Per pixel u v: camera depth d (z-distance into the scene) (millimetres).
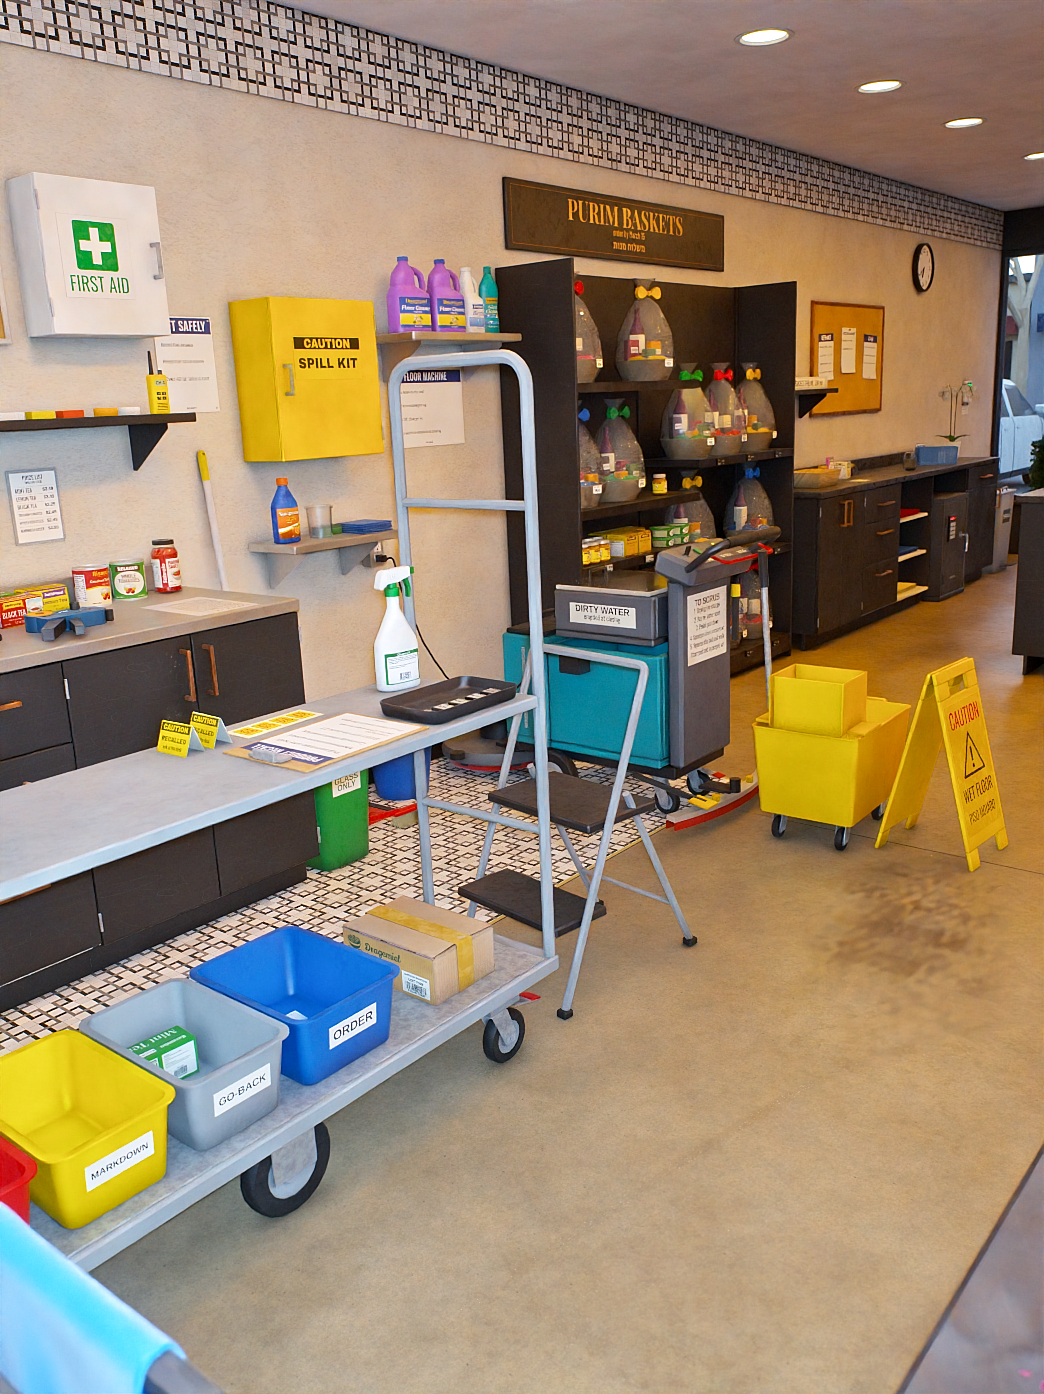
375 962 2312
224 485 3912
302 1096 2128
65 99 3325
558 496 4848
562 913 2845
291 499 3944
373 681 4568
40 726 2850
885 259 7739
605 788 3040
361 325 4009
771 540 3983
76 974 3102
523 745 4436
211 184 3727
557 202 5030
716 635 4048
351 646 4453
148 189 3393
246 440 3927
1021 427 14871
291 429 3833
